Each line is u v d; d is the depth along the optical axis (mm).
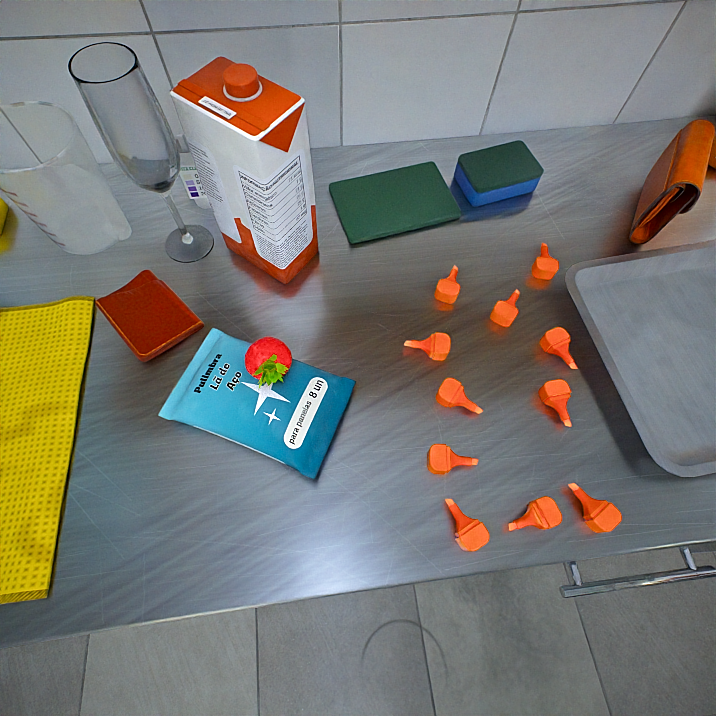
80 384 465
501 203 591
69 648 1093
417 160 624
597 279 531
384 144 636
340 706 1052
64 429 443
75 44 488
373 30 513
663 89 632
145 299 507
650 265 534
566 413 452
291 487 428
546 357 493
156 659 1086
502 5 508
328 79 555
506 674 1084
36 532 400
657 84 623
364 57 537
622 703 1065
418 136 645
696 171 485
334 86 564
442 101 601
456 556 405
